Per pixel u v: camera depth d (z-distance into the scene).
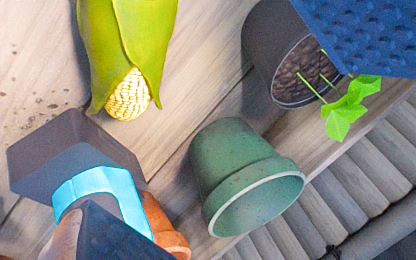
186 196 0.503
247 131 0.386
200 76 0.335
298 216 0.639
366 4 0.052
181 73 0.321
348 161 0.603
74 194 0.284
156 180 0.436
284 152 0.440
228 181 0.332
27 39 0.235
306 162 0.417
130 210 0.281
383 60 0.062
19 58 0.243
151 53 0.213
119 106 0.247
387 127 0.573
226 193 0.328
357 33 0.060
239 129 0.385
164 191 0.465
